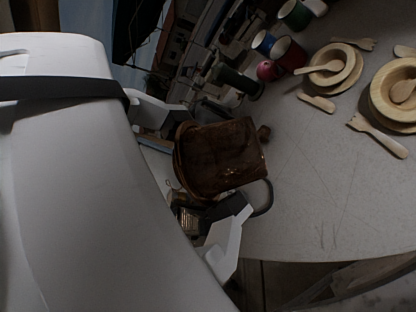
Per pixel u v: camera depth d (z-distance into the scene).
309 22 0.331
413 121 0.114
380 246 0.138
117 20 1.443
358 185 0.198
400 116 0.130
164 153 0.622
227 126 0.068
